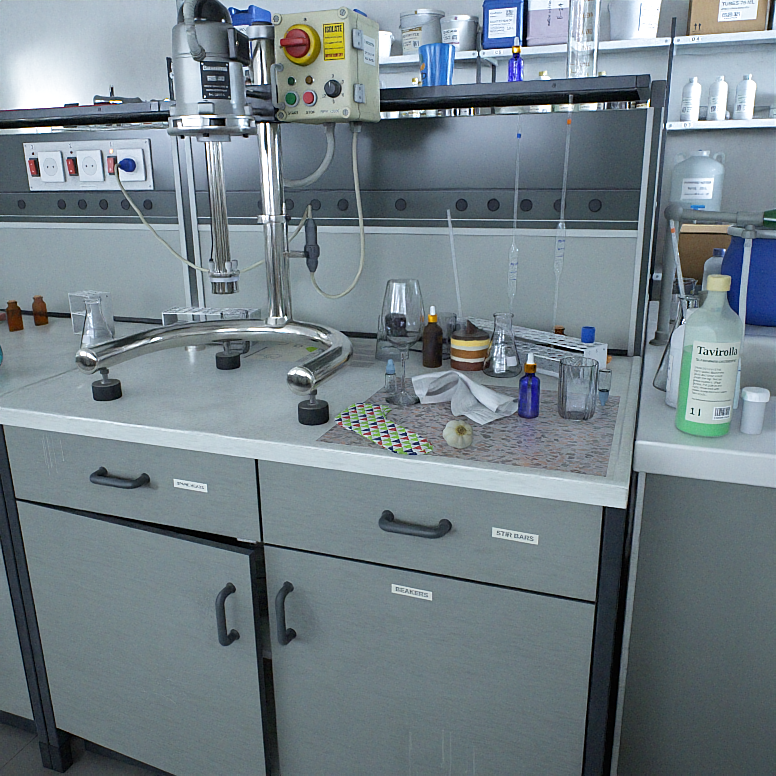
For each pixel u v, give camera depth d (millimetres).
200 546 1288
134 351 1461
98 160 2015
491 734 1221
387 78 4782
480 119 1649
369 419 1266
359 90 1382
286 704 1365
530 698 1175
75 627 1502
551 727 1176
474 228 1719
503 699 1193
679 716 1306
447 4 4529
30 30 5626
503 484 1055
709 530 1195
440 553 1159
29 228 2189
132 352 1456
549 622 1125
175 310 1915
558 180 1627
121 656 1465
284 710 1371
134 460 1330
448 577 1169
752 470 1117
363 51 1406
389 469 1114
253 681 1325
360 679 1287
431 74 1741
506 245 1709
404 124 1711
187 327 1568
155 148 1960
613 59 4295
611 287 1653
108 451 1346
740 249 1962
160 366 1657
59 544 1450
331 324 1925
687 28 3988
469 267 1754
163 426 1258
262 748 1364
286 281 1573
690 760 1322
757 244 1919
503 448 1140
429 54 1730
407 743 1290
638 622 1283
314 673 1320
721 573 1208
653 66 4233
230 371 1606
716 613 1229
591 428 1221
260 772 1385
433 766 1283
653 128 1532
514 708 1191
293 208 1868
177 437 1241
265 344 1849
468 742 1242
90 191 2078
